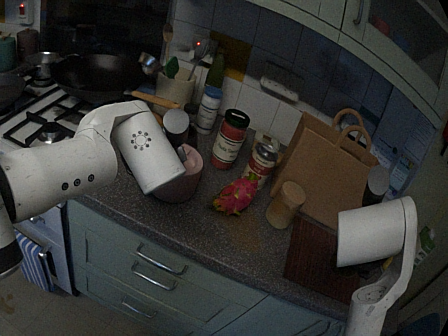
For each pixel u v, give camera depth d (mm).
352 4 304
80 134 334
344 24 350
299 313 553
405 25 315
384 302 140
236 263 556
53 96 1037
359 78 583
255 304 618
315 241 592
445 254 378
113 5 958
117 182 711
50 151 289
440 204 430
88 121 338
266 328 669
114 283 960
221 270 571
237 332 751
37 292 1345
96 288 1108
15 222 270
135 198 678
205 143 859
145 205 664
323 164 561
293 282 511
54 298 1332
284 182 661
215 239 603
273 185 709
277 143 903
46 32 1202
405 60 266
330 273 513
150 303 915
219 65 822
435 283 410
